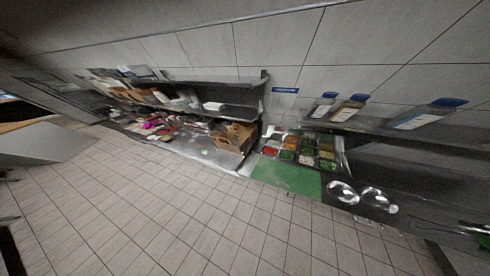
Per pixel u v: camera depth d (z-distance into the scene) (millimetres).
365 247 924
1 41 1554
